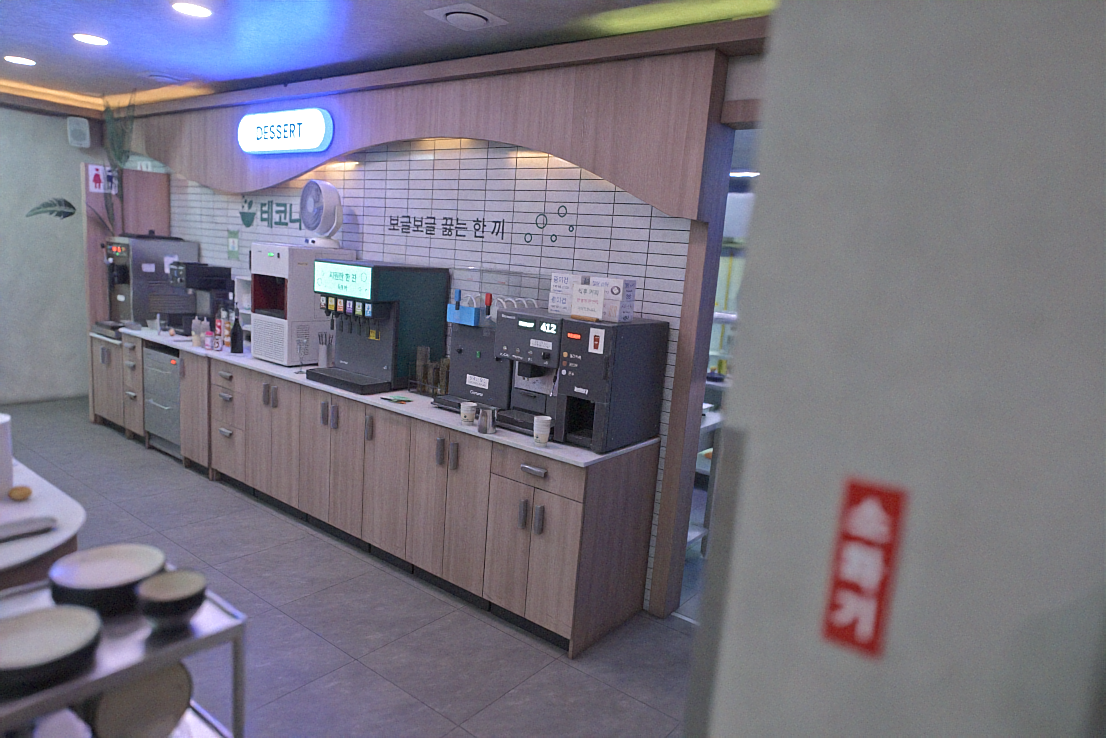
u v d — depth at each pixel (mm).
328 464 3980
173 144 5757
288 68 4541
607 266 3480
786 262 959
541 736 2546
